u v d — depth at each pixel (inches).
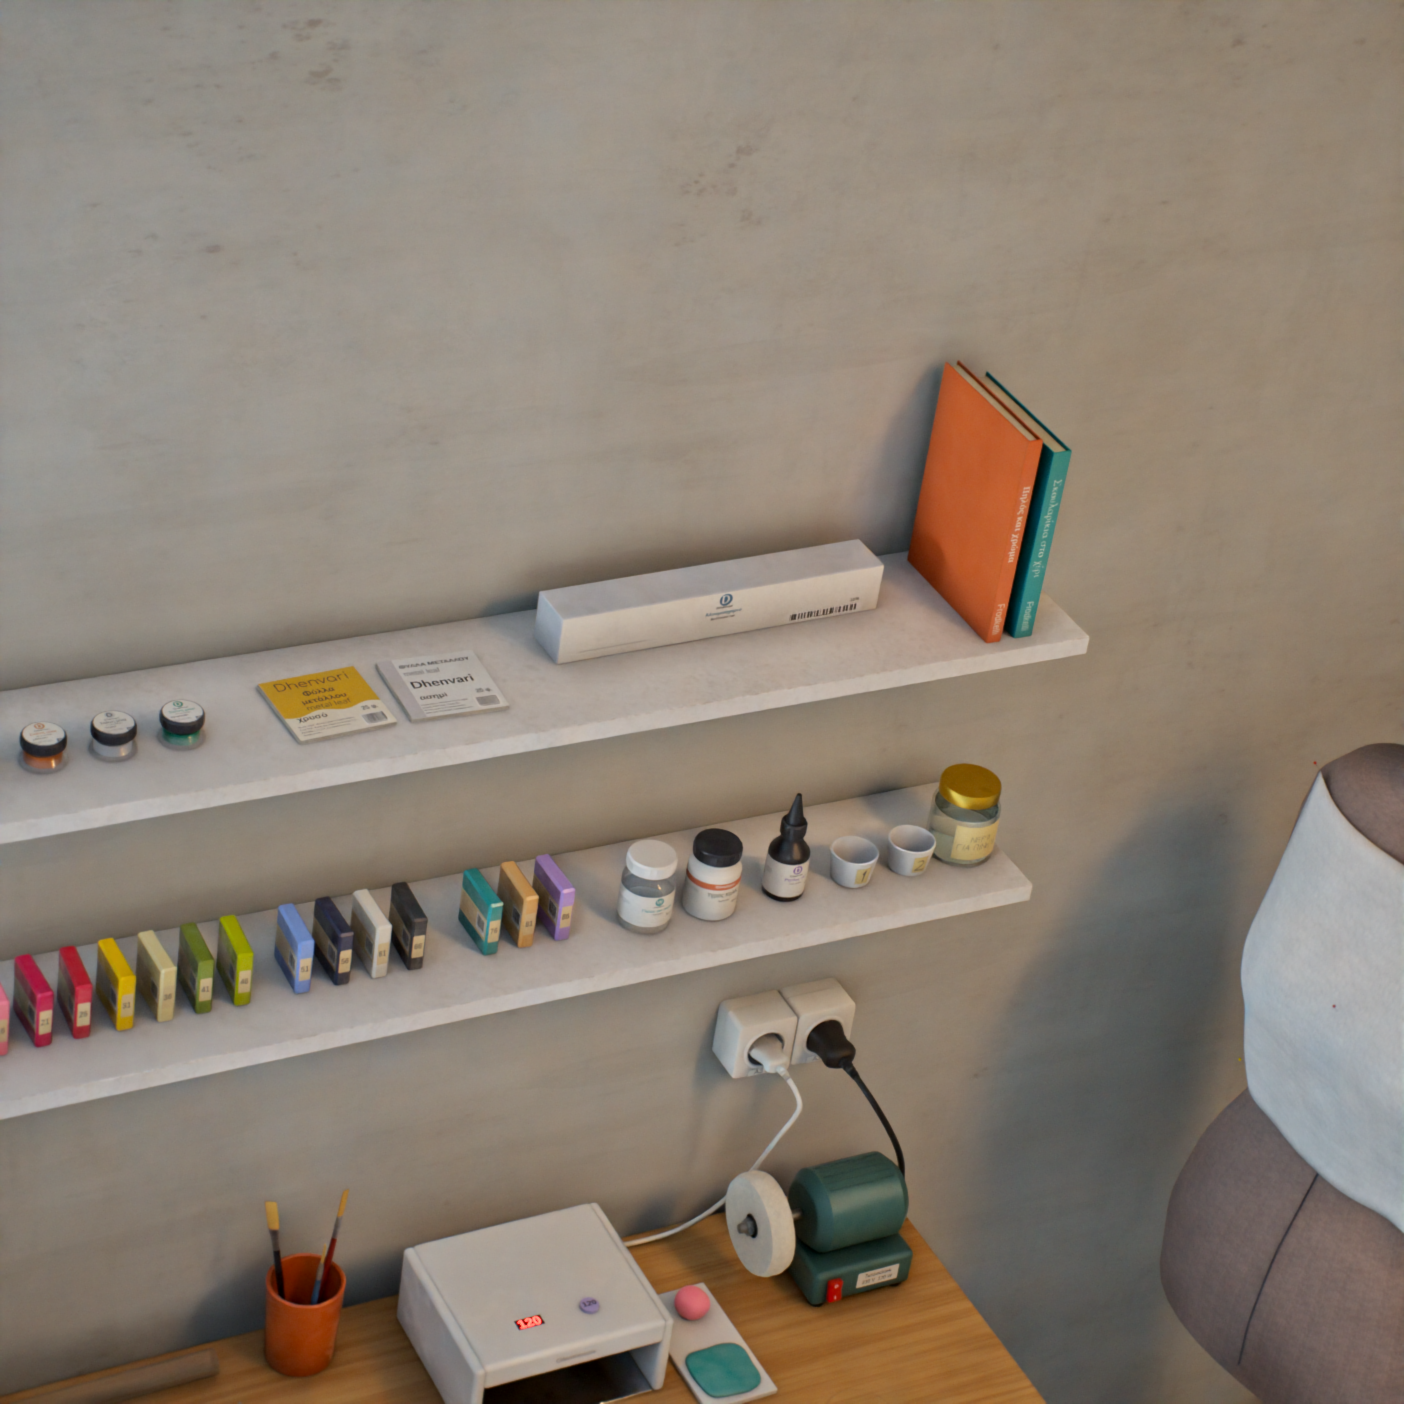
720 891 119.62
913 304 116.01
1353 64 119.19
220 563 108.75
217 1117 121.94
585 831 122.51
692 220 109.84
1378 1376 128.65
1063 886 136.17
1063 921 137.35
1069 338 120.14
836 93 109.71
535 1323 124.27
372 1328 128.02
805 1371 129.20
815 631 116.86
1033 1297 150.29
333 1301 123.88
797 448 117.16
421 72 102.31
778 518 118.52
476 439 110.68
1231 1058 147.38
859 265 114.00
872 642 116.77
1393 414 129.84
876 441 118.64
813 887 122.84
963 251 115.74
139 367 103.44
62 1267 122.49
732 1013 130.17
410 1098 125.87
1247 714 135.53
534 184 106.32
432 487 110.93
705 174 109.09
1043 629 118.96
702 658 114.52
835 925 121.17
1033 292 118.19
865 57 109.46
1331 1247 128.46
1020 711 129.47
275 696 109.04
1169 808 136.50
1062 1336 152.86
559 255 108.21
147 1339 126.45
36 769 104.12
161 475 105.92
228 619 110.10
